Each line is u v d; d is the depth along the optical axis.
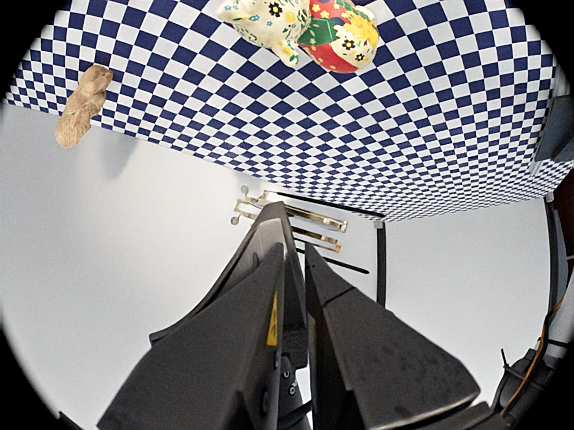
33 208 0.173
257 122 0.293
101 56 0.137
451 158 0.337
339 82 0.212
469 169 0.364
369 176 0.454
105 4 0.080
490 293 0.531
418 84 0.194
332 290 0.055
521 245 0.475
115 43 0.129
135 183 0.305
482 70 0.142
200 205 0.386
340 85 0.217
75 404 0.139
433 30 0.122
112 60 0.149
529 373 0.079
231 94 0.236
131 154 0.302
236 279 0.129
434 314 0.667
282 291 0.081
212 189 0.408
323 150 0.363
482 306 0.541
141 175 0.314
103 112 0.229
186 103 0.245
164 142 0.334
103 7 0.082
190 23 0.134
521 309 0.422
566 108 0.090
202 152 0.376
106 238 0.262
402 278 0.795
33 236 0.169
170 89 0.216
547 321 0.100
